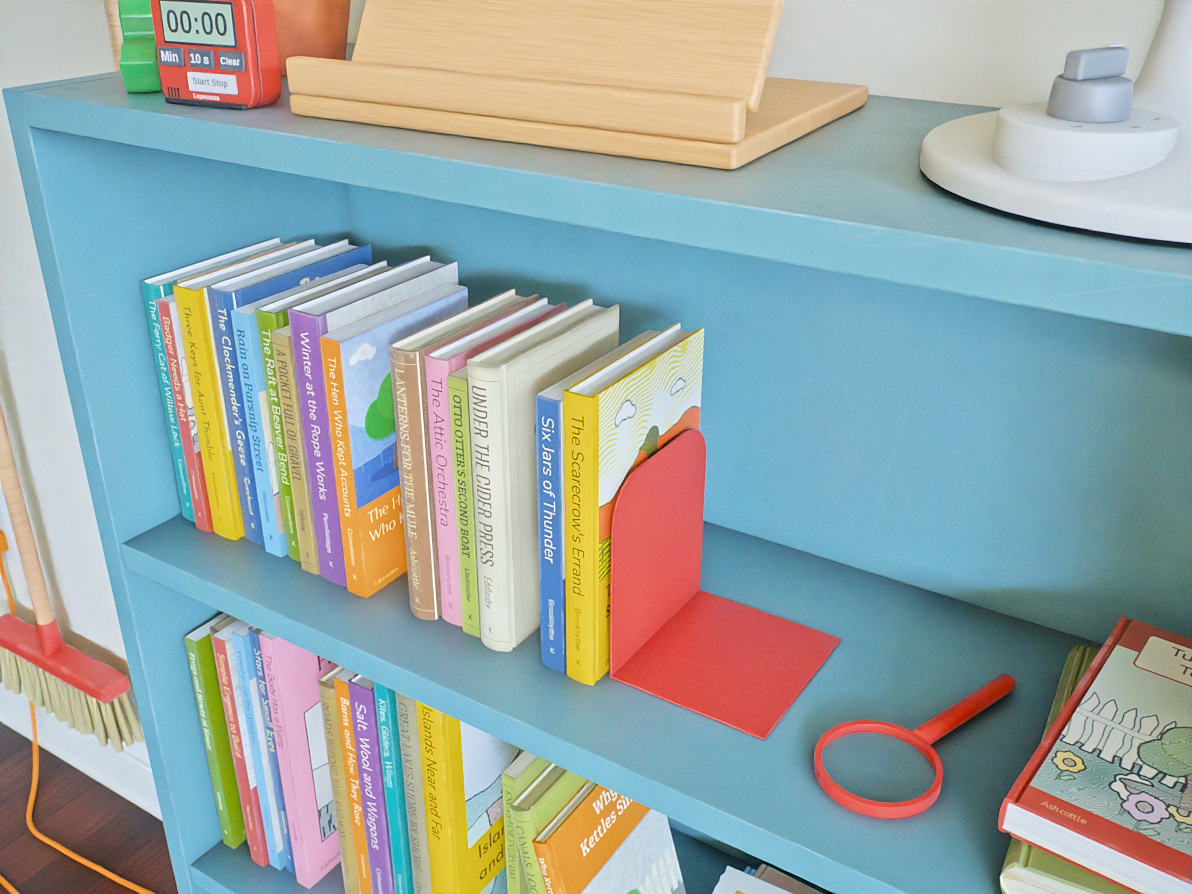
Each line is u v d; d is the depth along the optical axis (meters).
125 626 0.932
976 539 0.800
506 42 0.638
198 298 0.809
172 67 0.696
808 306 0.804
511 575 0.748
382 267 0.880
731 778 0.662
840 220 0.468
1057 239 0.444
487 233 0.937
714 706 0.716
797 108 0.623
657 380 0.709
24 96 0.738
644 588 0.752
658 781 0.659
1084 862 0.569
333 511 0.813
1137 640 0.700
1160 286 0.411
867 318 0.783
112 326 0.839
